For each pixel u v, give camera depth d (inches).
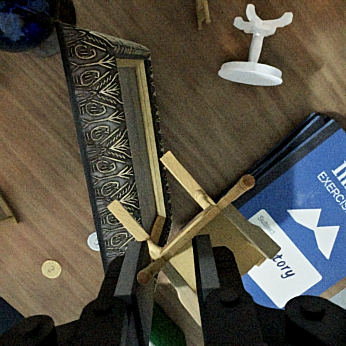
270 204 15.50
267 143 15.94
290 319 3.10
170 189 16.47
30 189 16.45
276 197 15.42
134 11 14.57
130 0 14.47
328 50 14.96
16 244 17.14
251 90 15.36
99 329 3.37
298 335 3.04
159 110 15.57
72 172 16.26
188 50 14.95
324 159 15.00
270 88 15.34
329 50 14.96
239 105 15.52
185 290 5.36
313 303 3.16
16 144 15.93
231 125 15.74
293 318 3.10
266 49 14.95
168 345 15.71
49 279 17.61
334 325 2.94
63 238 17.07
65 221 16.85
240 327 3.09
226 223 6.26
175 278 5.37
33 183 16.38
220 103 15.50
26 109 15.55
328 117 15.11
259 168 15.77
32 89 15.34
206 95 15.41
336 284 17.71
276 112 15.60
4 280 17.62
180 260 6.19
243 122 15.71
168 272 5.38
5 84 15.28
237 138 15.88
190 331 18.37
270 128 15.77
